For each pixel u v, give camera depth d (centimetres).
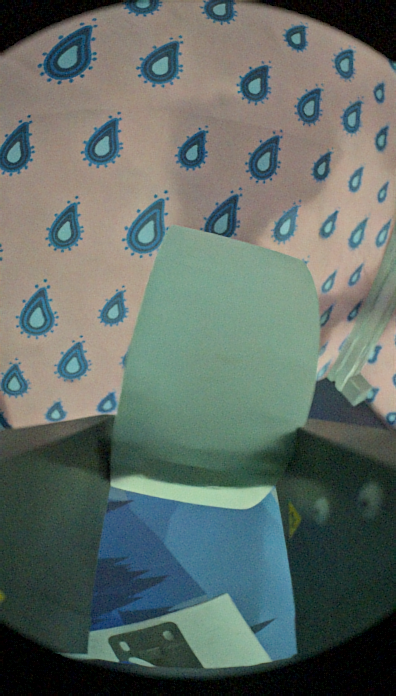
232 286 8.4
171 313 7.8
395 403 43.8
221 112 18.4
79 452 7.0
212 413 7.7
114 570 25.9
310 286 9.1
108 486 9.2
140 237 23.0
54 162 16.5
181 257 8.7
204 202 23.2
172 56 14.0
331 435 6.1
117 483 9.2
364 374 50.0
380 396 46.9
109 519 30.8
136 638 18.1
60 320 24.5
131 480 8.8
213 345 7.7
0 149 14.0
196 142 19.5
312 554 5.4
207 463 8.0
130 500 33.2
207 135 19.4
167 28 12.1
